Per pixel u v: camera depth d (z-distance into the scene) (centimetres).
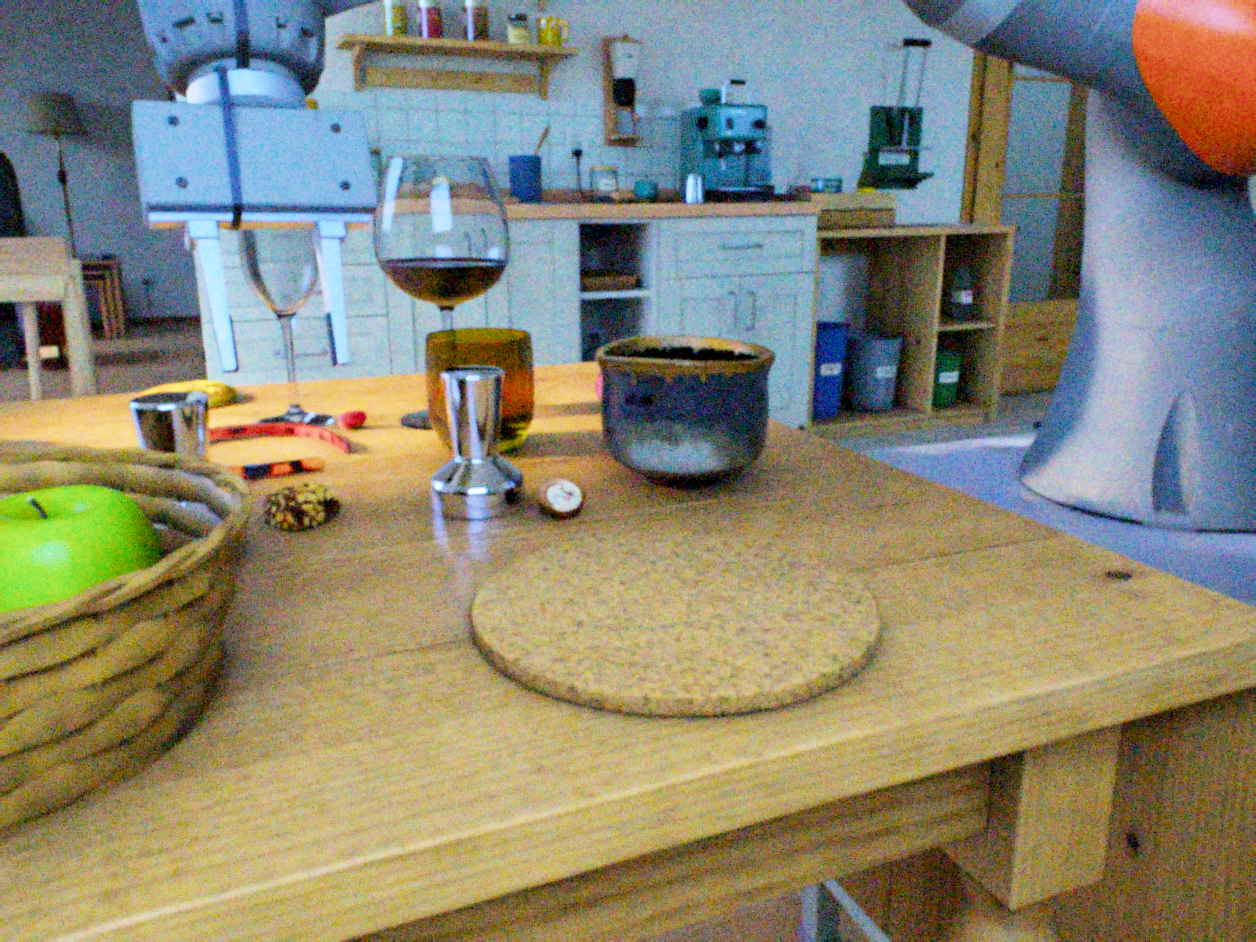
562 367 108.2
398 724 35.6
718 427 59.5
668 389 58.8
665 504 60.3
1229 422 80.3
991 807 48.0
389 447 74.0
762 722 35.6
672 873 41.3
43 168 678.8
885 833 45.7
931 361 391.0
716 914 42.7
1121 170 86.3
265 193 58.0
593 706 36.4
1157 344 81.8
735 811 33.5
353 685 38.4
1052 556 51.9
